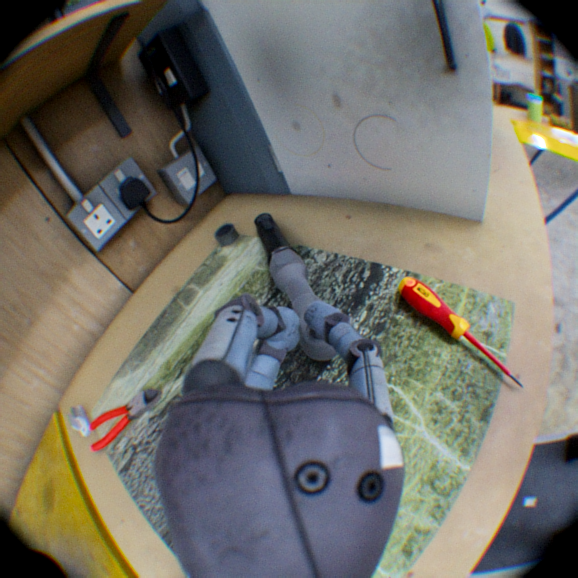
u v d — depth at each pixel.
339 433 0.052
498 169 0.318
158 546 0.146
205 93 0.331
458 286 0.229
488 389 0.161
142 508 0.178
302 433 0.052
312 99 0.266
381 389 0.103
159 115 0.371
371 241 0.311
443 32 0.107
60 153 0.256
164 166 0.412
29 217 0.248
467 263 0.241
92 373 0.341
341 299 0.271
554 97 1.376
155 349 0.320
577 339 0.691
